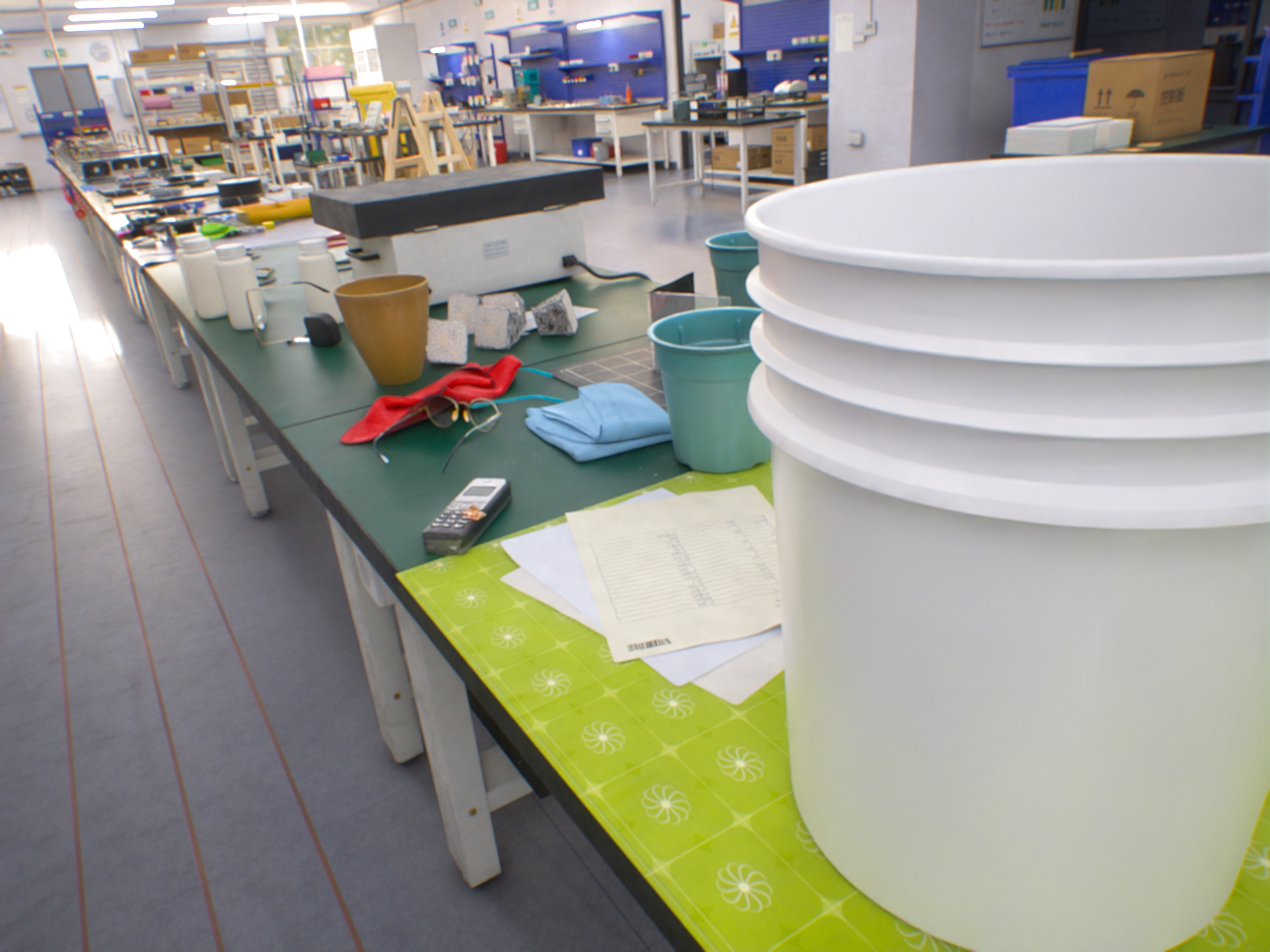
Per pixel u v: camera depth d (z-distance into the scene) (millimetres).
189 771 1849
